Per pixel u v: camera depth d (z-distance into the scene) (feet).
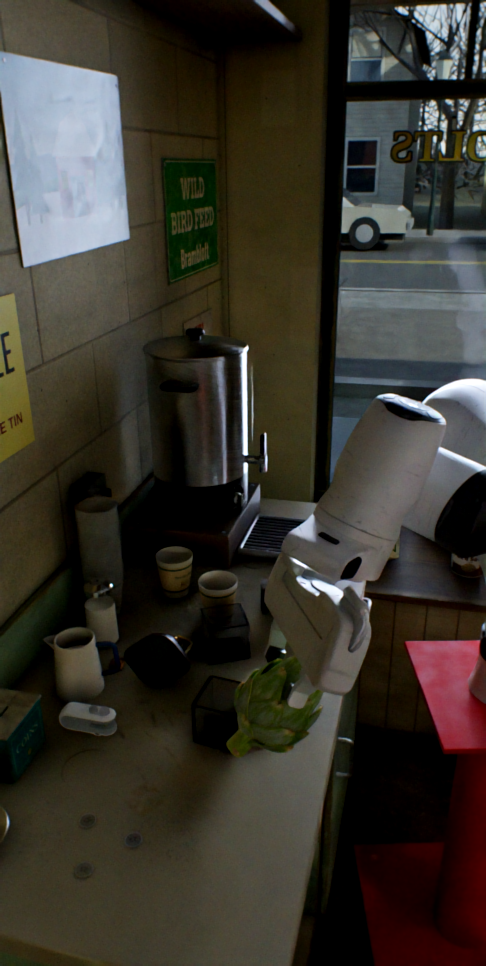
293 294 7.651
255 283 7.701
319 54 6.708
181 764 3.697
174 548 5.185
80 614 4.945
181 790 3.544
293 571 2.548
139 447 5.918
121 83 4.992
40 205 4.122
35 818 3.397
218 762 3.707
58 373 4.518
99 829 3.338
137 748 3.801
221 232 7.575
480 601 6.837
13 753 3.542
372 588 7.053
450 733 4.580
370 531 2.282
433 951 5.727
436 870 6.403
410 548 7.791
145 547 5.313
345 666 2.192
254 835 3.302
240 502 5.557
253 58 6.853
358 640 2.159
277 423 8.279
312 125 6.966
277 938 2.854
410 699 7.454
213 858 3.193
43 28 3.985
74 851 3.230
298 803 3.466
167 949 2.815
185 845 3.256
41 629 4.508
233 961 2.770
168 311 6.285
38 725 3.763
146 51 5.337
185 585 5.090
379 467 2.245
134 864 3.168
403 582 7.153
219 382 5.157
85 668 4.076
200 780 3.600
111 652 4.553
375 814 7.023
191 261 6.717
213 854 3.212
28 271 4.087
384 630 7.196
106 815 3.411
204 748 3.796
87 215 4.677
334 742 3.877
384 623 7.164
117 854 3.215
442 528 2.457
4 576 4.137
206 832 3.319
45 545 4.560
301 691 2.371
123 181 5.150
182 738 3.864
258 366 8.061
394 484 2.251
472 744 4.492
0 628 4.125
